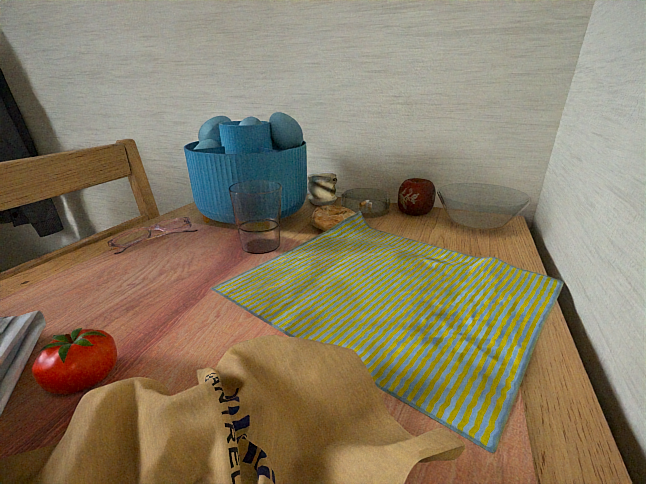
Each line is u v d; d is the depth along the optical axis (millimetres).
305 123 802
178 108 913
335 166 817
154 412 220
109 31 897
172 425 213
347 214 627
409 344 347
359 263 505
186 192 1019
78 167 698
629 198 338
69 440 222
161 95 916
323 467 216
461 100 670
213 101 867
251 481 209
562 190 548
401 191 696
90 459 211
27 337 338
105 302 422
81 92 1012
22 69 1060
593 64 507
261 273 481
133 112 973
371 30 679
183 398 221
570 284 452
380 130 747
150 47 872
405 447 186
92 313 401
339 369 283
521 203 704
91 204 1196
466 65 646
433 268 486
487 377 308
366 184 807
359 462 197
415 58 671
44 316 398
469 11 614
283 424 249
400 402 285
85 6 894
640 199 319
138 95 943
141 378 259
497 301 415
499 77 635
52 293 441
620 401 300
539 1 577
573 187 500
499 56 623
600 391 336
